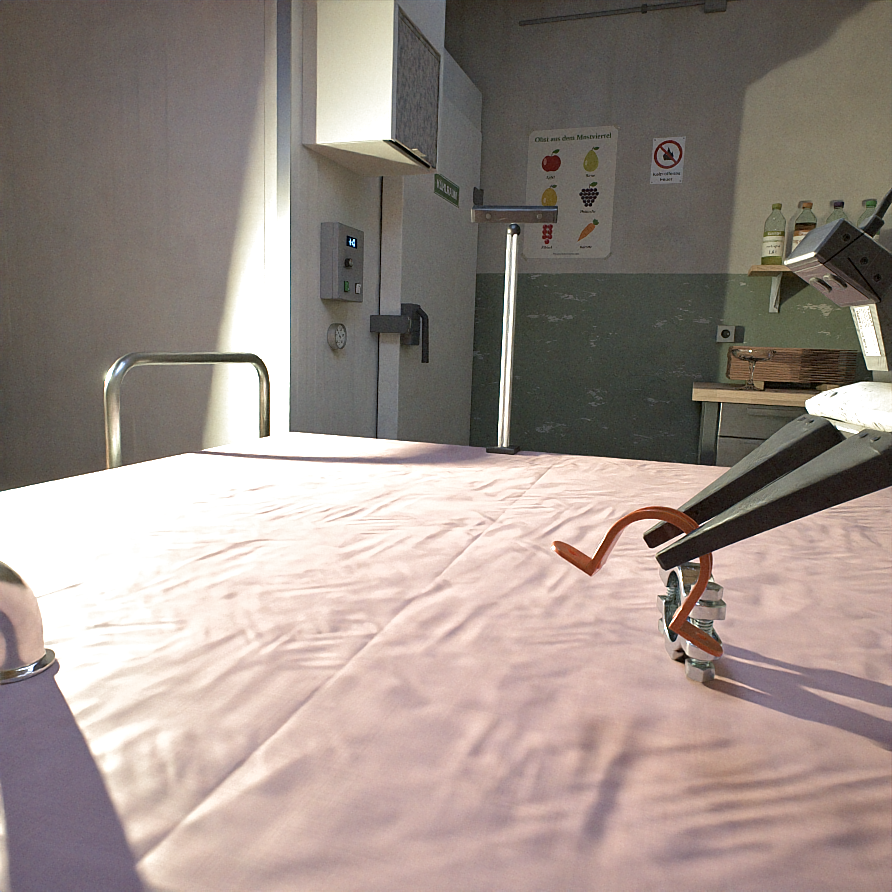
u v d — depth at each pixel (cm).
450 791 34.0
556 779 35.3
